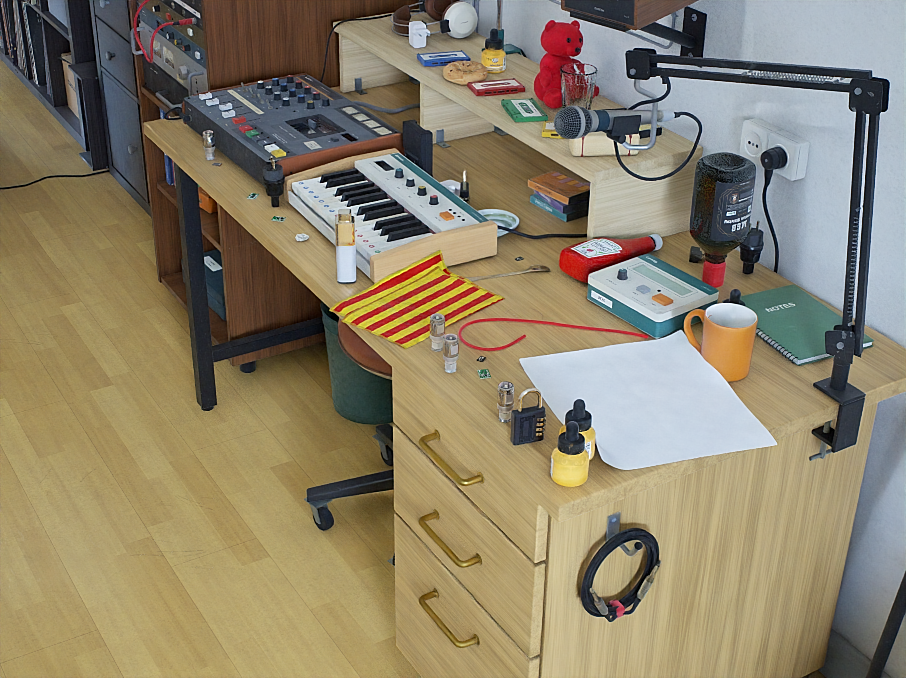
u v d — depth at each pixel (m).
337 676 2.513
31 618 2.639
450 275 2.316
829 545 2.272
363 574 2.769
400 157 2.614
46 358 3.503
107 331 3.629
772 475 2.095
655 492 1.961
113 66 4.221
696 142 2.249
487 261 2.371
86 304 3.759
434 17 3.037
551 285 2.294
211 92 2.913
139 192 4.315
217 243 3.304
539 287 2.288
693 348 2.062
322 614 2.662
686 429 1.915
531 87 2.672
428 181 2.514
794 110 2.243
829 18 2.123
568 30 2.525
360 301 2.235
